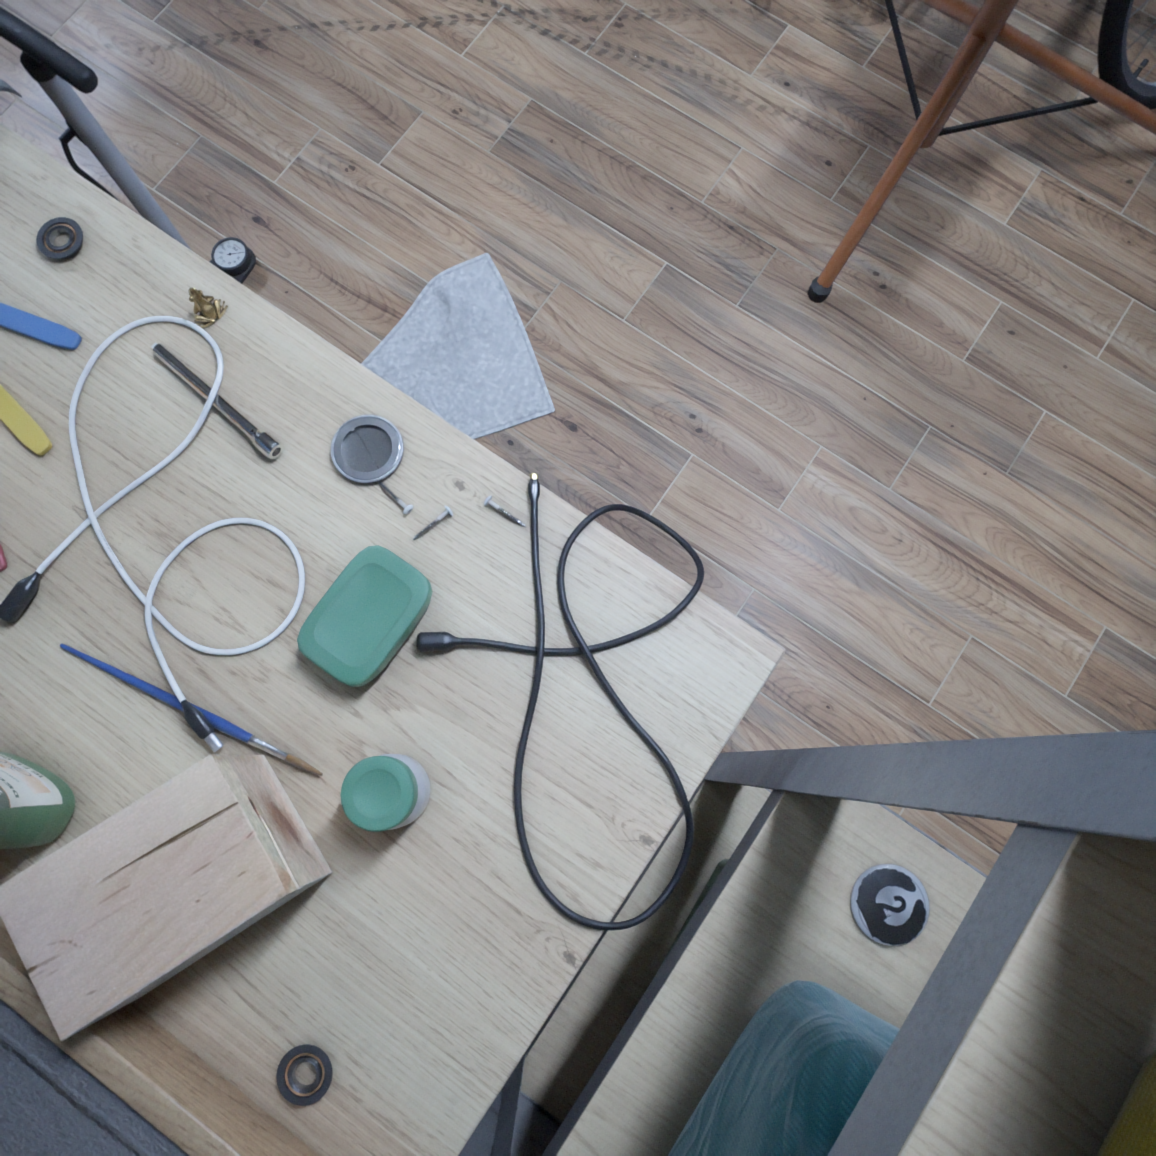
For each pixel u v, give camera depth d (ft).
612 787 2.066
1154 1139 0.779
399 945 1.994
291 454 2.237
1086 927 0.888
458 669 2.124
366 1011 1.966
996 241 5.643
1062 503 5.282
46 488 2.219
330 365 2.287
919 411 5.404
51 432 2.250
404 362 5.459
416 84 5.887
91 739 2.090
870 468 5.328
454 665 2.126
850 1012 1.817
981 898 1.002
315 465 2.231
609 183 5.732
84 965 1.685
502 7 6.017
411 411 2.261
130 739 2.090
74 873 1.720
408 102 5.862
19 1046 1.714
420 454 2.237
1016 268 5.604
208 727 2.045
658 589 2.164
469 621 2.148
